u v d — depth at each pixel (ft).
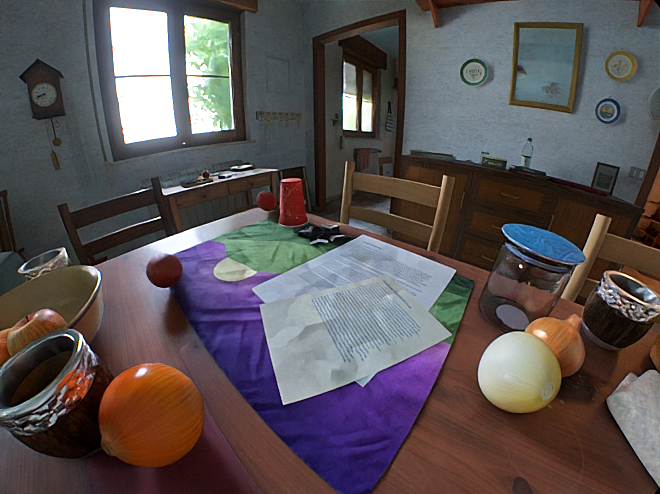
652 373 0.316
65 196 3.438
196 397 0.428
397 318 0.879
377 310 0.928
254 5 4.769
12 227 2.634
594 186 2.937
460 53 3.999
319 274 1.191
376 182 2.276
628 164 2.390
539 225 3.341
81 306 0.783
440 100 4.890
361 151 11.123
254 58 5.775
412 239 5.565
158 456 0.293
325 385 0.630
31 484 0.206
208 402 0.559
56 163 2.976
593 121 2.654
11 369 0.271
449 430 0.464
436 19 3.804
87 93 3.088
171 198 3.943
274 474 0.396
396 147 6.303
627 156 2.360
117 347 0.689
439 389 0.585
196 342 0.769
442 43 4.147
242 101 6.389
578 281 1.103
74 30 2.307
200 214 6.057
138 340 0.739
